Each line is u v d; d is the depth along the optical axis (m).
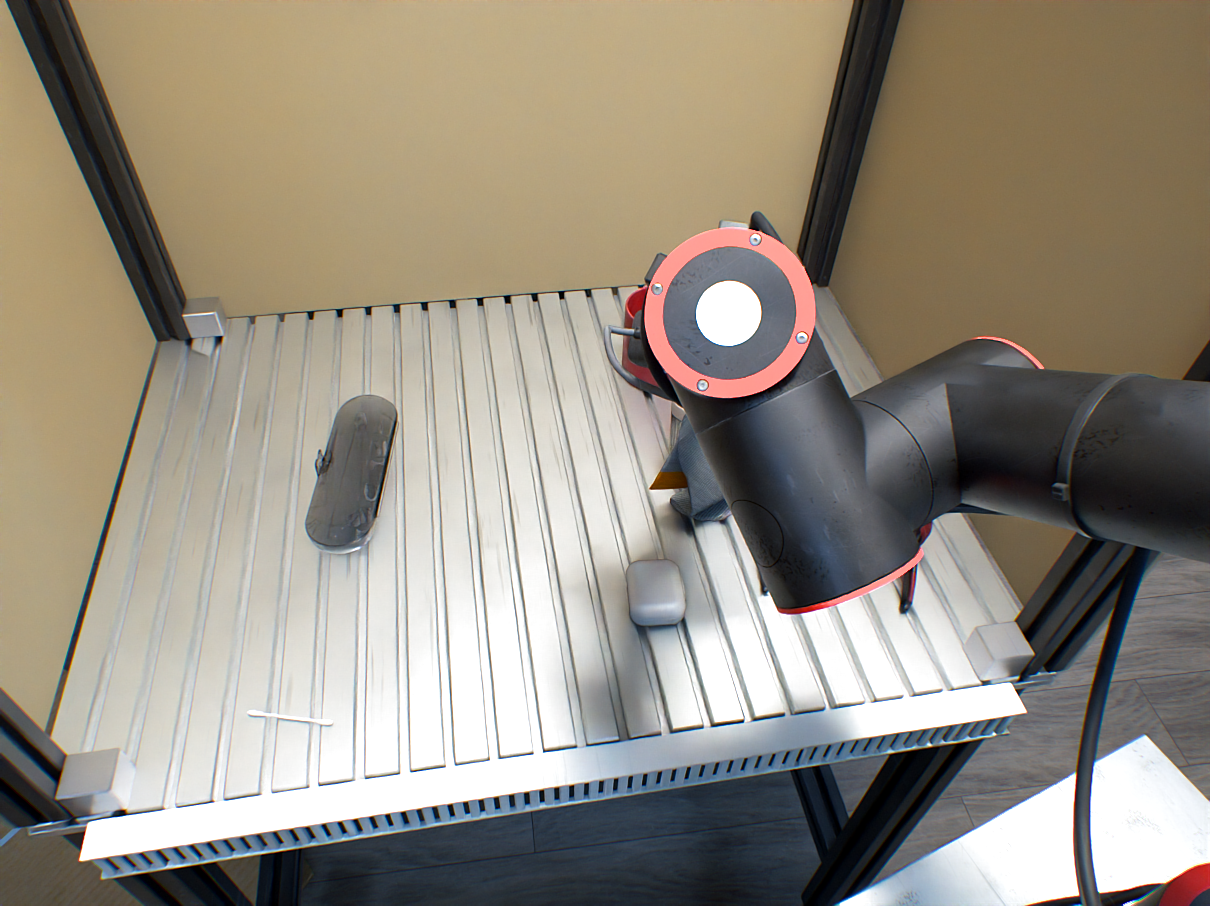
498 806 0.711
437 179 1.008
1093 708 0.416
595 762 0.705
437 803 0.679
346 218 1.025
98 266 0.911
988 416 0.416
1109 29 0.637
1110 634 0.419
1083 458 0.373
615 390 1.036
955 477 0.433
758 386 0.398
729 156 1.050
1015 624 0.761
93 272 0.897
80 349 0.848
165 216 0.985
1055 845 0.685
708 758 0.710
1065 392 0.392
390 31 0.883
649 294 0.403
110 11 0.827
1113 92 0.640
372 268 1.080
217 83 0.891
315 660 0.764
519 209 1.055
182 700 0.734
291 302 1.096
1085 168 0.676
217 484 0.901
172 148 0.931
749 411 0.406
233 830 0.661
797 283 0.393
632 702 0.740
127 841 0.653
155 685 0.740
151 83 0.880
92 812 0.660
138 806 0.669
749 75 0.980
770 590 0.436
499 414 0.985
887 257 1.004
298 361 1.041
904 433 0.424
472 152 0.991
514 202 1.047
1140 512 0.356
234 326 1.085
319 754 0.702
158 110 0.900
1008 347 0.470
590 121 0.988
